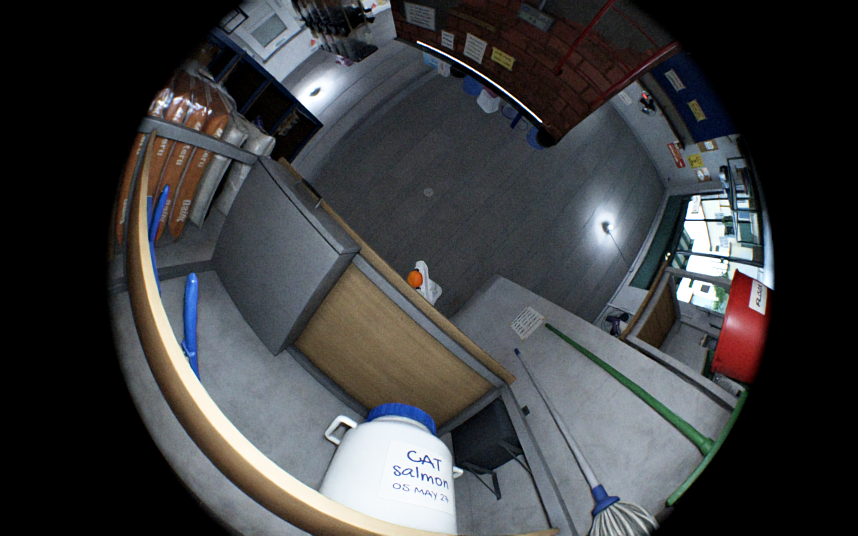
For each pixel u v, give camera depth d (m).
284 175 0.520
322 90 2.364
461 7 0.634
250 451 0.070
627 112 2.162
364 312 0.682
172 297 0.289
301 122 1.446
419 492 0.172
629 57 0.292
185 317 0.118
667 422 0.219
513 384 1.018
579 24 0.325
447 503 0.173
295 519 0.092
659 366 0.385
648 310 0.614
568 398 0.666
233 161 0.468
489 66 1.206
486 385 0.725
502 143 2.577
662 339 0.668
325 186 2.643
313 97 2.379
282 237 0.494
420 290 0.873
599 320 2.858
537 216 2.728
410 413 0.367
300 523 0.097
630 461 0.237
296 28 1.176
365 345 0.699
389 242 2.769
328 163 2.471
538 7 0.346
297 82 2.281
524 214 2.722
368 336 0.694
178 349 0.063
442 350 0.702
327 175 2.620
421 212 2.718
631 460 0.237
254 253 0.499
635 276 2.653
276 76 2.008
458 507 0.464
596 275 2.852
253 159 0.441
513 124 1.834
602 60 0.471
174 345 0.061
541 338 1.124
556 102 1.111
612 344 0.661
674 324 0.647
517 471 0.541
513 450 0.578
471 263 2.815
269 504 0.090
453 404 0.737
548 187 2.665
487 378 0.682
